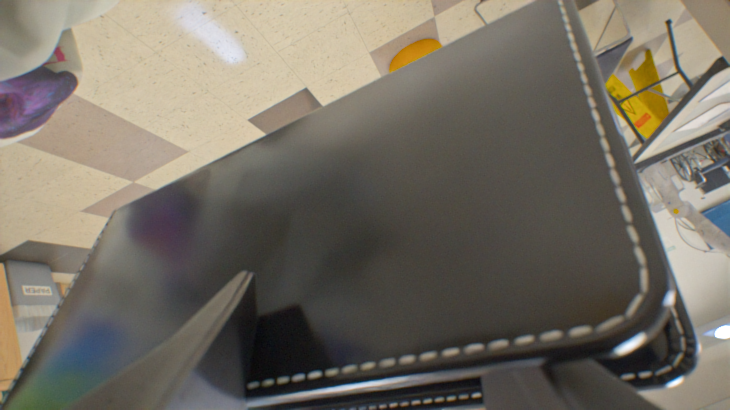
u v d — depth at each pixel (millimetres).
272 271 114
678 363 112
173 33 1553
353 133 131
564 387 66
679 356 112
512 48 114
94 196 2238
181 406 67
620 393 64
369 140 125
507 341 72
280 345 98
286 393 90
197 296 126
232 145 2321
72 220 2353
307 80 2085
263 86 1998
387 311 87
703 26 1059
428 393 144
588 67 97
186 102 1891
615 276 68
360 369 84
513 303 74
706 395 4555
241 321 93
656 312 63
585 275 71
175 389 66
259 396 94
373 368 82
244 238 130
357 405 156
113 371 128
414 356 79
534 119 95
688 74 4425
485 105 106
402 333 83
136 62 1601
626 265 68
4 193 1950
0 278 2232
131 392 64
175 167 2293
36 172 1910
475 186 93
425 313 82
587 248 73
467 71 119
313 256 108
